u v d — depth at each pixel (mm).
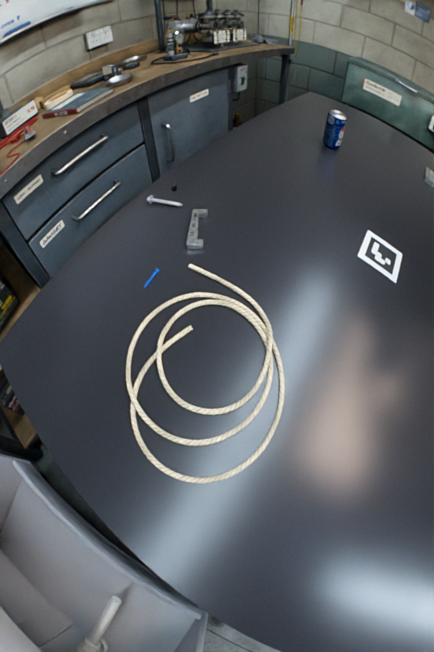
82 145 566
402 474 301
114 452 336
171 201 554
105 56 811
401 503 281
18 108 521
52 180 545
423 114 919
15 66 502
